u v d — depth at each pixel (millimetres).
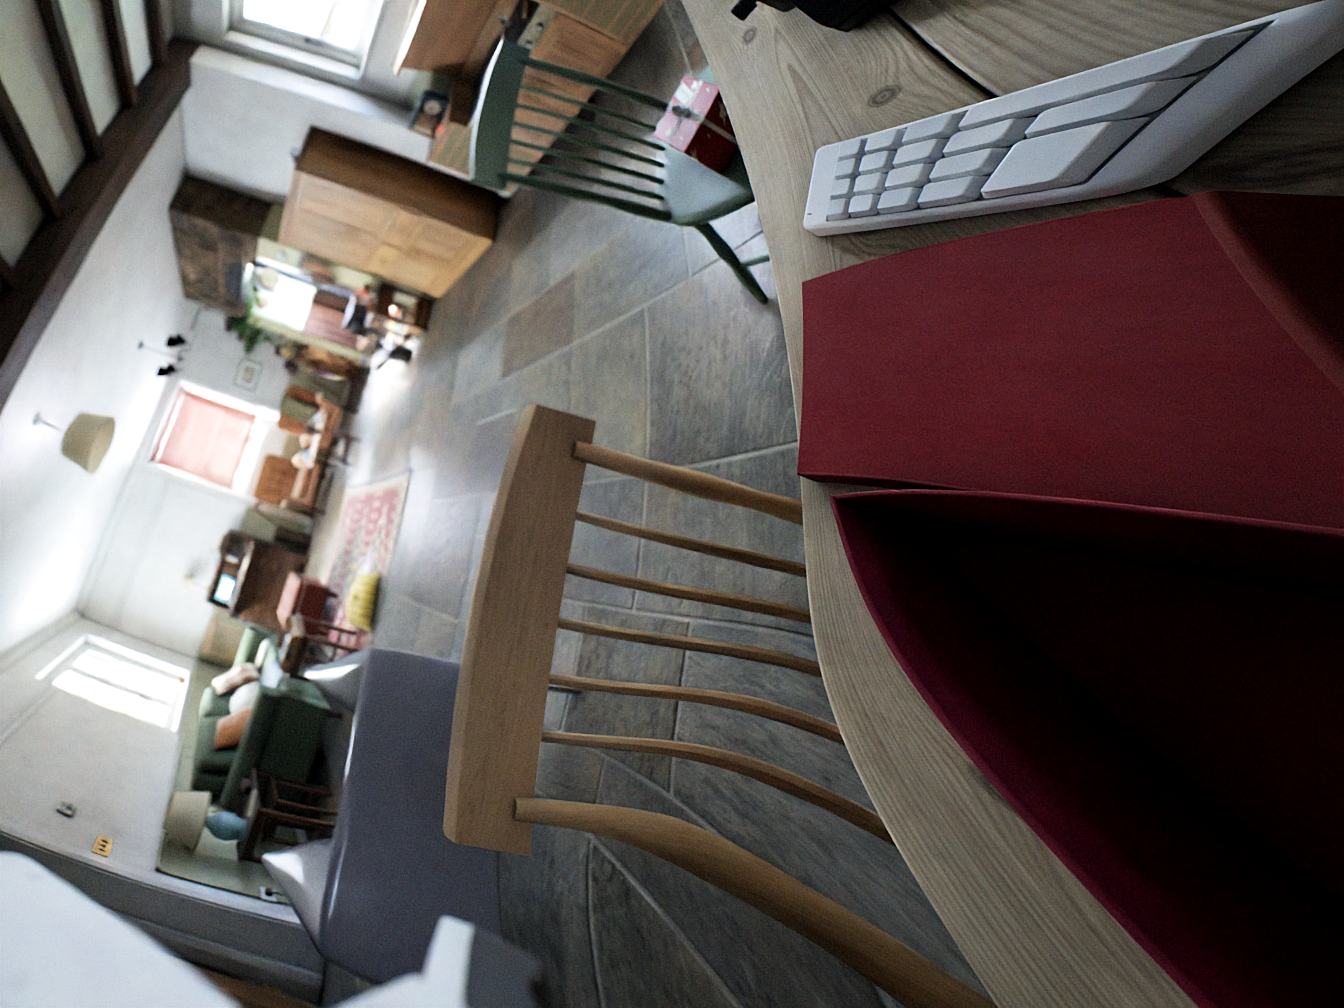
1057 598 184
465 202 3316
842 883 562
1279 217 179
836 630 229
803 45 363
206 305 6140
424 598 2389
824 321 281
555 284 2194
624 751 890
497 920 726
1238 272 174
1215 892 152
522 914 918
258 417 7301
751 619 752
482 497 2218
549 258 2332
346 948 668
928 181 243
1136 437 172
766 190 394
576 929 808
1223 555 157
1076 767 162
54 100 2101
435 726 1009
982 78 251
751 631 740
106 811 2070
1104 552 176
